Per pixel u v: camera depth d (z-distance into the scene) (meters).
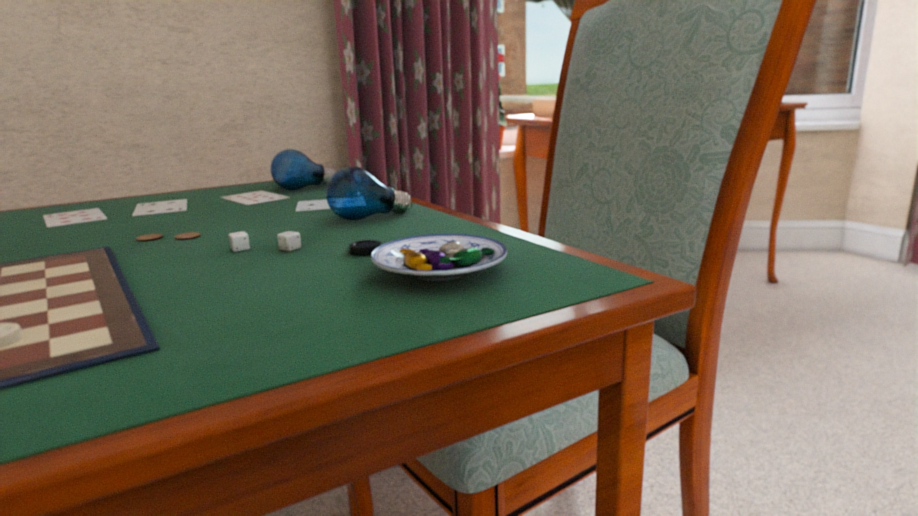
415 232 0.625
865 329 2.022
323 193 0.868
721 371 1.777
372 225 0.663
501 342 0.362
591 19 1.044
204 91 1.099
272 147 1.184
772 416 1.538
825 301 2.274
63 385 0.325
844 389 1.653
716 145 0.816
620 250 0.945
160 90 1.063
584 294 0.431
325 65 1.200
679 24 0.877
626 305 0.412
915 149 2.568
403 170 1.244
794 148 2.319
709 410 0.905
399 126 1.220
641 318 0.421
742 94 0.797
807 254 2.850
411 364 0.337
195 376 0.330
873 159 2.713
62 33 0.973
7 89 0.954
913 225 2.486
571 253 0.535
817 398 1.613
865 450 1.389
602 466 0.500
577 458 0.736
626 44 0.958
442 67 1.238
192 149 1.111
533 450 0.680
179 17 1.052
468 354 0.350
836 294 2.340
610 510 0.502
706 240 0.840
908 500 1.225
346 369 0.334
